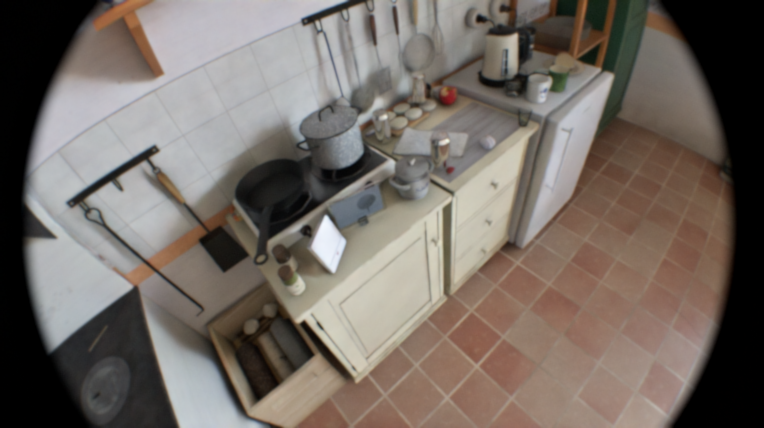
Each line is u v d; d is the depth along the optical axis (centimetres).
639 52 196.0
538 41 155.7
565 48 146.8
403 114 130.5
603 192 190.0
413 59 123.0
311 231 97.5
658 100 204.3
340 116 93.3
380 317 117.0
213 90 86.9
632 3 143.9
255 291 136.9
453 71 150.8
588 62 181.9
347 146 94.2
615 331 135.2
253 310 141.2
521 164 129.4
